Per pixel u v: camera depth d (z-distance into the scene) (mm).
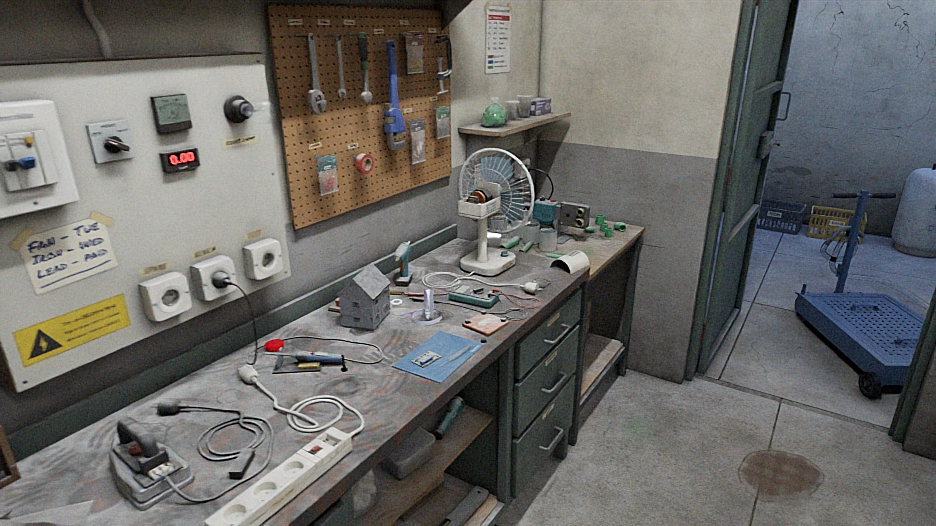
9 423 1187
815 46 4844
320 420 1309
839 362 3141
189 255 1330
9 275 1041
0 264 1026
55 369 1137
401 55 1928
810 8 4781
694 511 2180
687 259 2724
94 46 1181
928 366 2372
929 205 4400
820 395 2861
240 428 1283
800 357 3188
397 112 1876
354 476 1174
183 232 1307
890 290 3991
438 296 1906
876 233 5032
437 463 1691
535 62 2770
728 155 2553
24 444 1187
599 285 3015
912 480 2328
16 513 1060
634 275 2801
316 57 1632
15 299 1056
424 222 2269
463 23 2224
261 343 1625
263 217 1483
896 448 2503
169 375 1432
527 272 2090
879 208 4963
